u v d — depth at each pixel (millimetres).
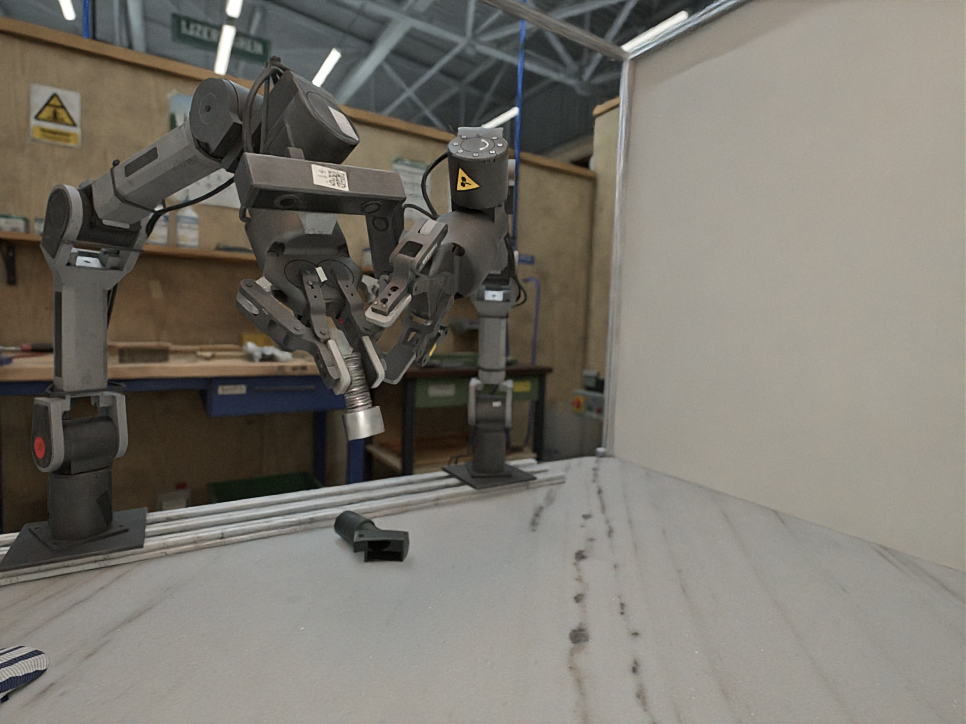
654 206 1144
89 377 633
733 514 889
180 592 577
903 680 477
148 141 1979
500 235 530
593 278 3241
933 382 729
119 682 436
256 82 393
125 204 557
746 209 963
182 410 2111
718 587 635
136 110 1951
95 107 1885
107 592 572
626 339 1214
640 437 1179
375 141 2455
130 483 2035
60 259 580
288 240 399
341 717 407
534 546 731
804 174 875
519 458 2359
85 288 622
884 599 622
